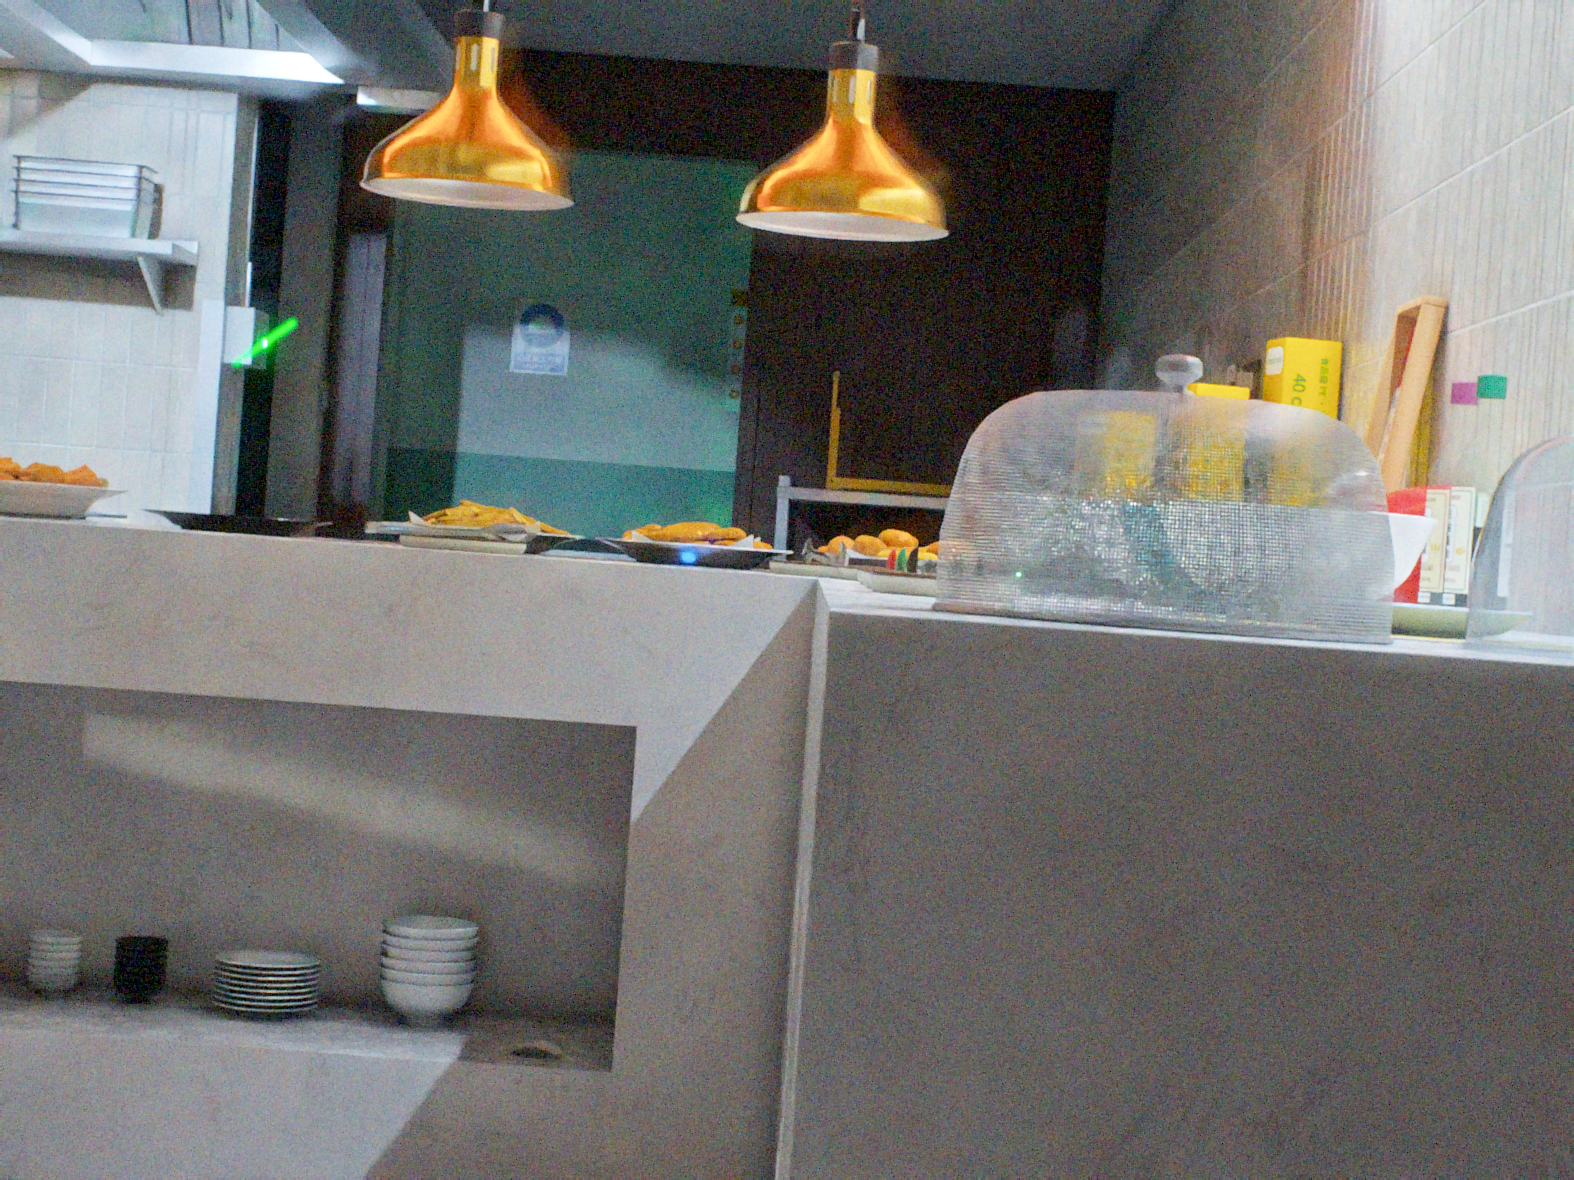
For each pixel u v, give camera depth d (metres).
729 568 3.975
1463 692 1.479
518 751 4.045
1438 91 3.897
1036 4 7.293
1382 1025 1.481
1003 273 8.517
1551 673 1.478
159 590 3.686
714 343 9.874
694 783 3.684
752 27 7.897
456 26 4.024
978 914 1.481
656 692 3.683
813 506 8.528
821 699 1.499
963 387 8.521
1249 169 5.629
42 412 7.018
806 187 3.910
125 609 3.686
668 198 9.869
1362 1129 1.481
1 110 7.011
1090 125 8.511
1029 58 8.064
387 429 9.834
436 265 9.877
